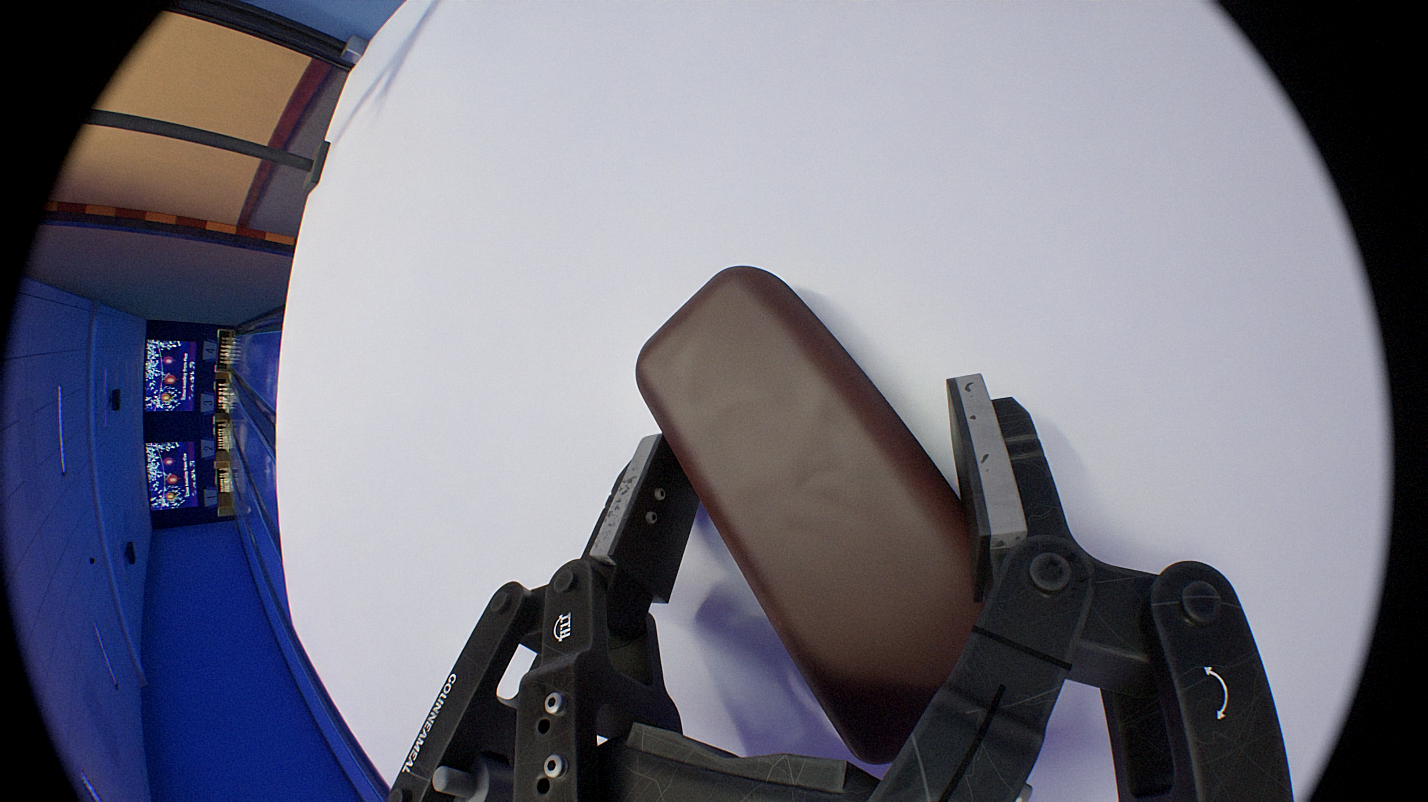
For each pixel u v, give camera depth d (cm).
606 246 13.2
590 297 13.6
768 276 8.7
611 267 13.2
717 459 9.1
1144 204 5.8
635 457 10.1
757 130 10.4
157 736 314.8
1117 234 6.3
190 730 368.3
